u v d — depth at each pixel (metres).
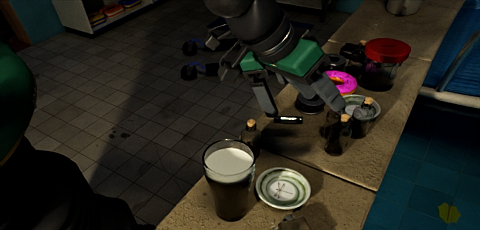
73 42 3.000
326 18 3.053
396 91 0.794
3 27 3.360
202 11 3.370
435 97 0.940
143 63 2.629
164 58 2.671
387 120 0.716
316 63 0.431
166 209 1.550
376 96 0.784
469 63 1.026
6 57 0.621
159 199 1.597
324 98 0.493
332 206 0.559
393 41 0.764
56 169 0.764
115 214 0.915
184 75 2.379
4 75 0.565
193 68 2.322
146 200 1.597
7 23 3.192
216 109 2.114
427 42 0.961
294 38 0.427
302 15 3.138
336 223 0.534
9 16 2.884
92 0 3.320
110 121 2.087
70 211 0.690
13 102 0.509
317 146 0.670
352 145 0.666
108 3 3.491
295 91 0.820
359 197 0.569
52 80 2.513
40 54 2.858
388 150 0.649
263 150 0.670
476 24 1.204
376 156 0.639
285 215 0.551
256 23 0.390
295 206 0.537
